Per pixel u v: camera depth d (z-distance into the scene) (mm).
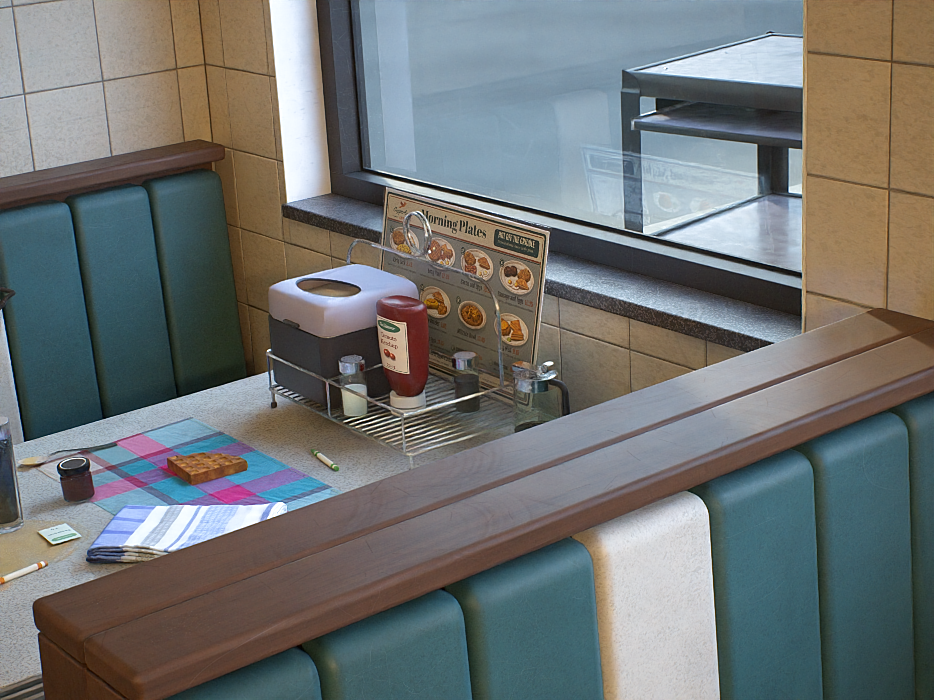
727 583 1787
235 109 3303
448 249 2730
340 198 3237
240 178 3349
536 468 1714
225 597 1479
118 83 3248
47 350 3151
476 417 2595
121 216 3200
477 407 2609
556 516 1607
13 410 3128
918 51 2049
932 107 2052
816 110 2191
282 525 1614
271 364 3426
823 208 2220
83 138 3228
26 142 3160
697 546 1747
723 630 1799
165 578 1520
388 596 1498
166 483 2514
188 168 3326
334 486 2473
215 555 1559
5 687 1973
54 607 1478
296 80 3188
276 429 2700
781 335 2349
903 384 1893
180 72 3323
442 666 1564
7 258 3077
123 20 3228
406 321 2548
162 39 3285
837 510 1875
